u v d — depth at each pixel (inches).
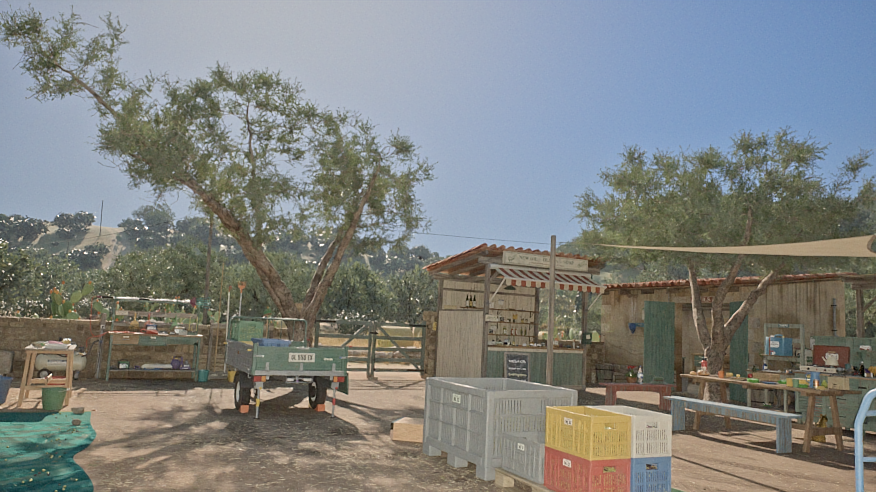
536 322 652.10
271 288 521.90
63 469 204.57
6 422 280.29
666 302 614.20
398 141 473.40
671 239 424.37
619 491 176.77
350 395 442.77
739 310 494.75
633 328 655.11
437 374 593.77
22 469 202.58
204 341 511.47
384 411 372.56
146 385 442.25
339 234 584.73
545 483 189.26
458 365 560.76
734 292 560.47
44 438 250.70
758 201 418.54
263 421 316.83
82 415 307.95
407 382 559.56
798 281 572.24
